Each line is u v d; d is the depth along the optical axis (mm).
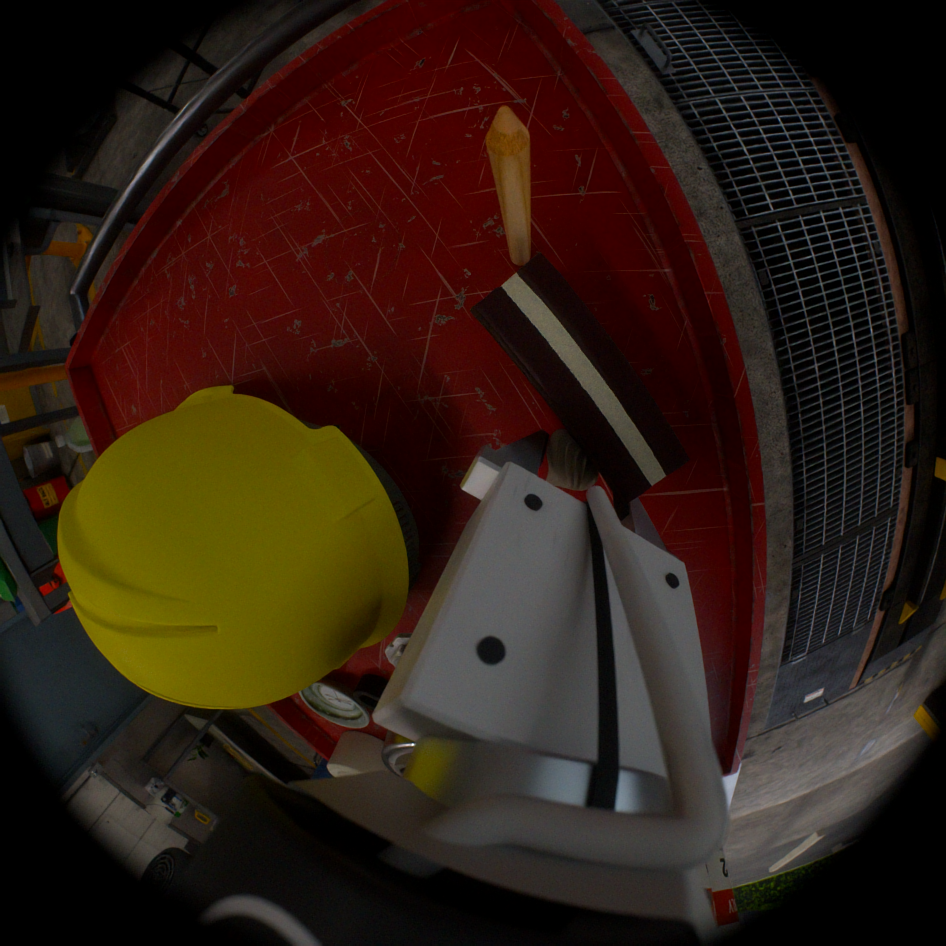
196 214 179
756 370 761
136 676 99
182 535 107
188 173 145
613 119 115
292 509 144
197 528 111
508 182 79
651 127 576
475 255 172
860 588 905
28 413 1305
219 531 117
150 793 1309
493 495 102
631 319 170
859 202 478
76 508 104
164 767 1614
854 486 798
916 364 573
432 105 138
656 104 542
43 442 1516
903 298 537
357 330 197
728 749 283
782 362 1177
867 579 889
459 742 52
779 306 682
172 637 98
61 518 100
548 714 57
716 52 418
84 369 248
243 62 113
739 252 659
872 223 488
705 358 164
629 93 544
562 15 85
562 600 81
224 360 220
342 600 157
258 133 149
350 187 164
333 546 156
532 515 101
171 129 133
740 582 205
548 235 161
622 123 111
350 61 123
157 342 224
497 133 58
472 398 202
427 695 52
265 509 134
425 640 62
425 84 132
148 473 110
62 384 1278
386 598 195
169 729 1834
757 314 707
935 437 615
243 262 190
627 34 453
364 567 173
